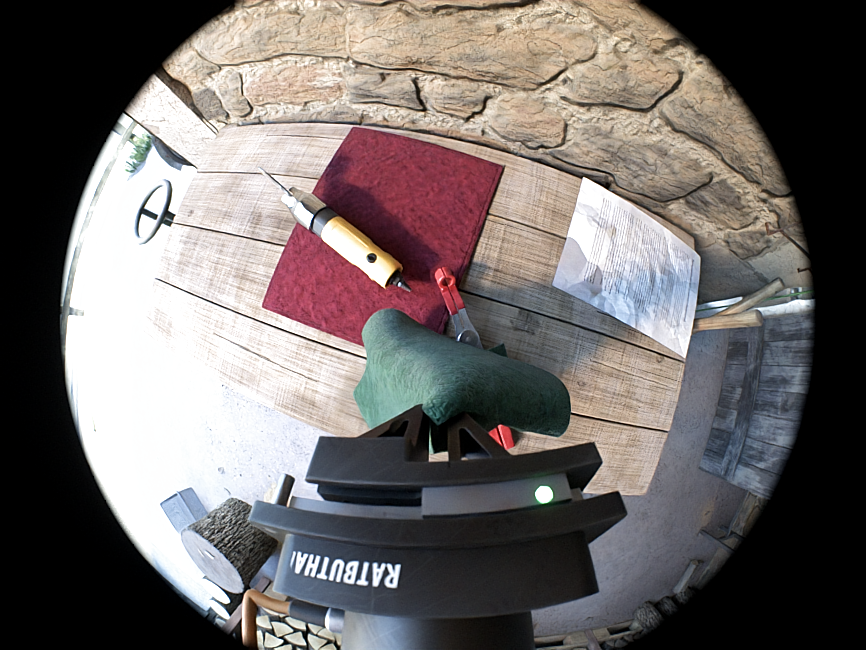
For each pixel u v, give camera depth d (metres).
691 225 0.388
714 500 1.031
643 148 0.285
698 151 0.232
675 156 0.265
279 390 0.356
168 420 1.131
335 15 0.191
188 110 0.340
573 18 0.148
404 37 0.222
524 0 0.146
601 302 0.360
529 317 0.360
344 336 0.356
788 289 0.717
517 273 0.366
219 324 0.365
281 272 0.365
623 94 0.213
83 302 1.232
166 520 1.058
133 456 1.103
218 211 0.383
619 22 0.126
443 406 0.110
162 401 1.142
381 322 0.257
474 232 0.367
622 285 0.361
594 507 0.051
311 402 0.354
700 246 0.410
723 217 0.306
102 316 1.201
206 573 0.668
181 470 1.103
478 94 0.314
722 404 1.046
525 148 0.399
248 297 0.368
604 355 0.354
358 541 0.050
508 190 0.376
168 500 1.078
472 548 0.051
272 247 0.374
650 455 0.339
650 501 1.064
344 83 0.326
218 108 0.369
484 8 0.169
